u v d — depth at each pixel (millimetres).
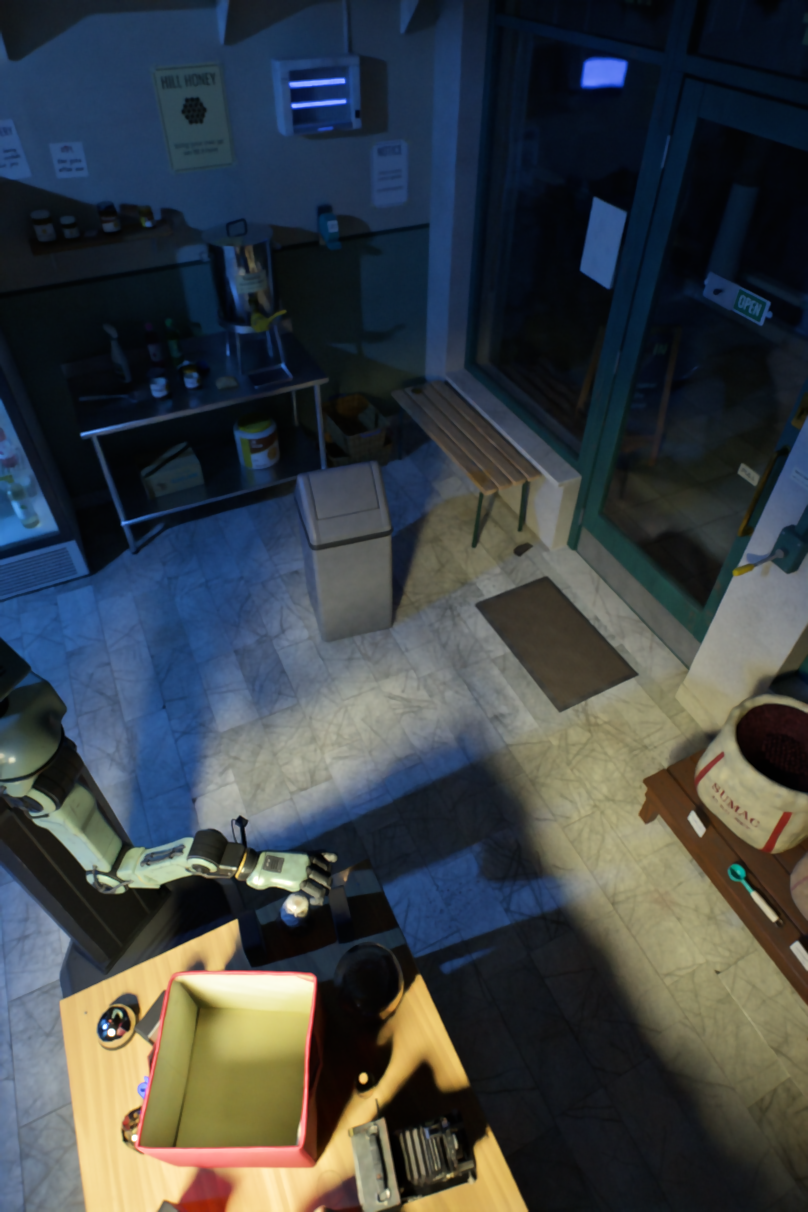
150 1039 1389
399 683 3144
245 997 1424
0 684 1127
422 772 2832
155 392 3262
